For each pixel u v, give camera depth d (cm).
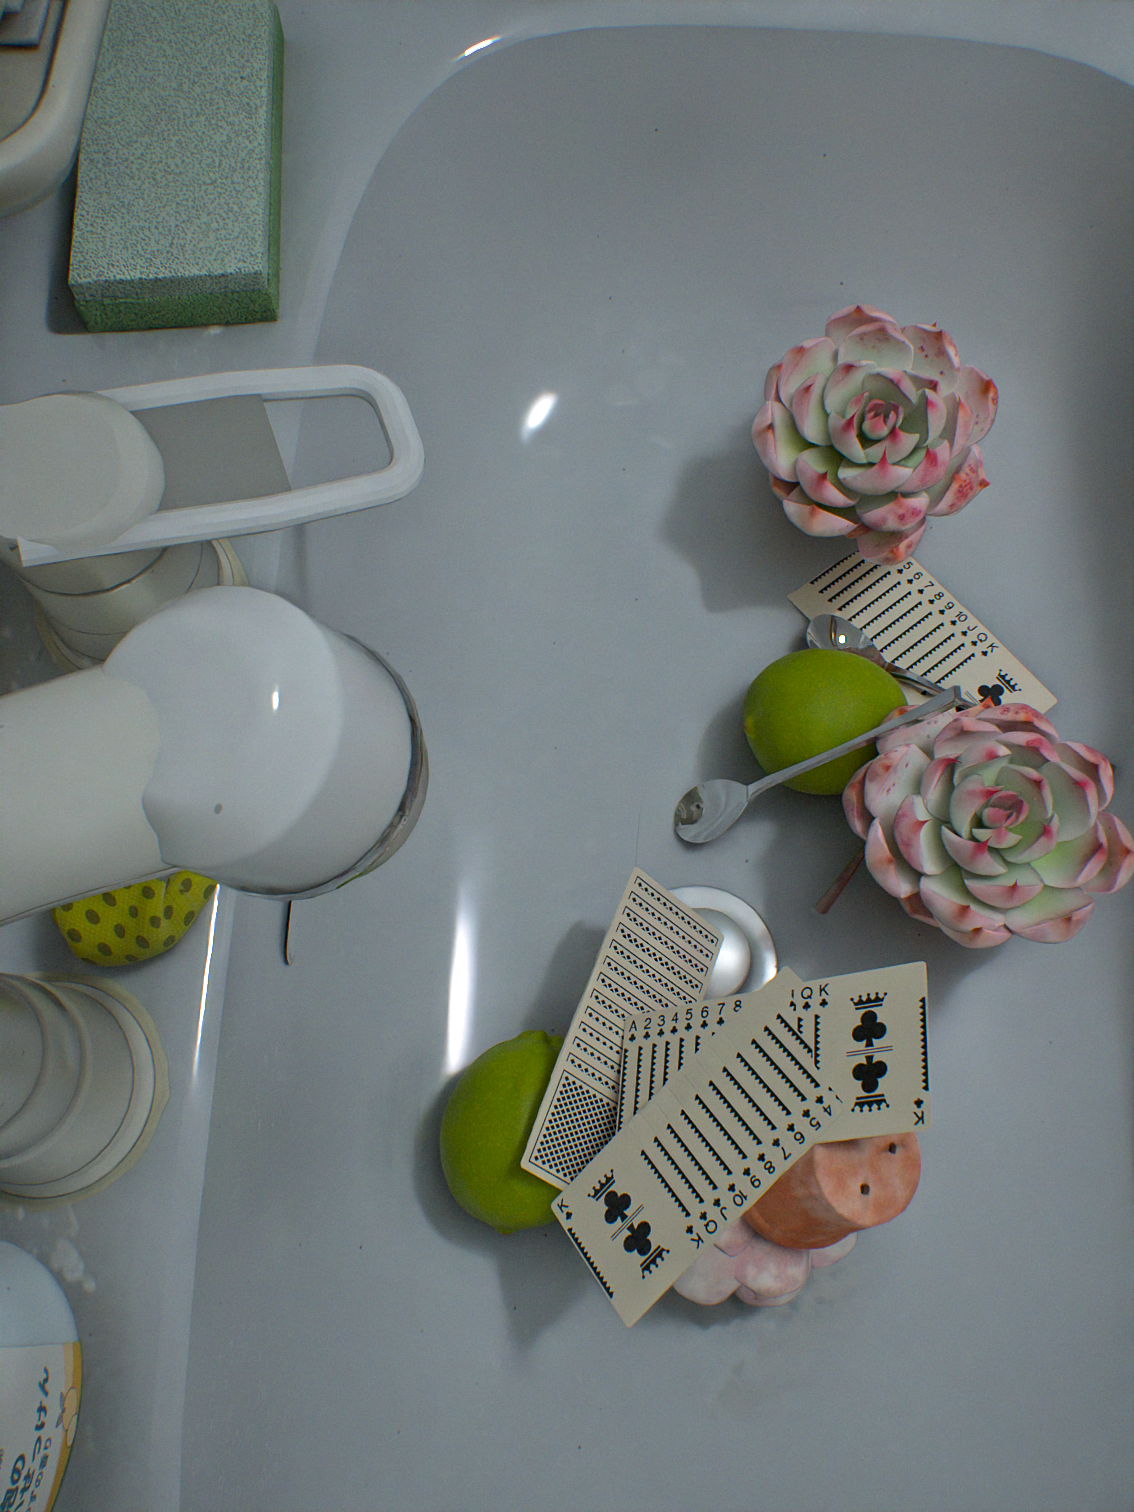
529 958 56.7
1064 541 61.7
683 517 63.3
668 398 64.4
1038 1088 54.8
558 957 56.7
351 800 22.8
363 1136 51.8
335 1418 47.8
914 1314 52.2
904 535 57.2
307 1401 46.4
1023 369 62.9
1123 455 59.9
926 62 55.7
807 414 55.8
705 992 54.1
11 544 37.2
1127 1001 54.9
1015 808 50.2
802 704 54.3
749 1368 51.5
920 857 49.6
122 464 37.9
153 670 21.9
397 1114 53.3
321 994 50.0
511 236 60.6
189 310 48.5
